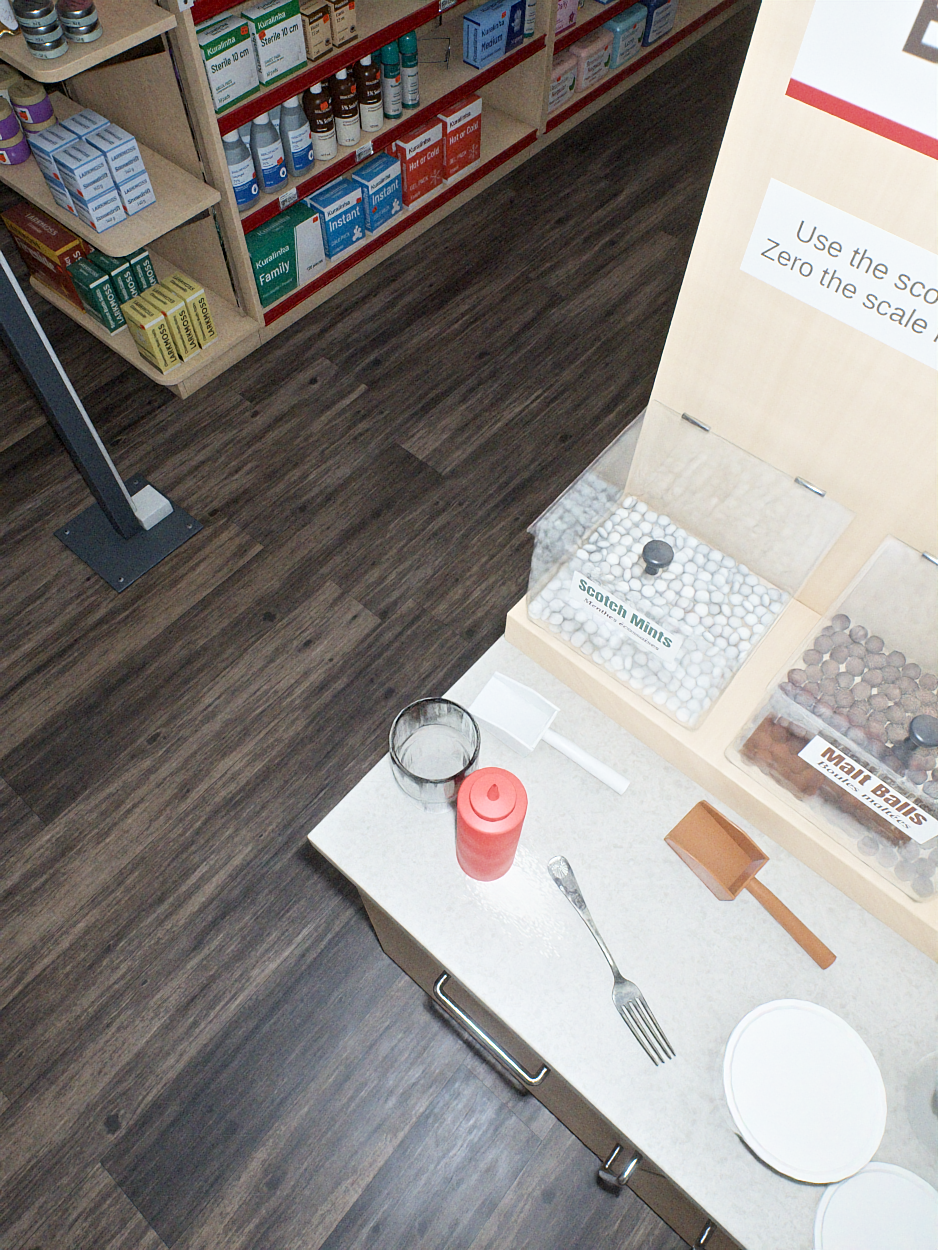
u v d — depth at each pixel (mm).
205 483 2150
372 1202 1403
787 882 786
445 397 2314
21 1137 1440
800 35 528
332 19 1941
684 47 3230
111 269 2130
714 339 727
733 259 663
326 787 1756
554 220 2708
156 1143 1439
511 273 2576
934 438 651
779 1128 618
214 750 1792
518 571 2034
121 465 2174
